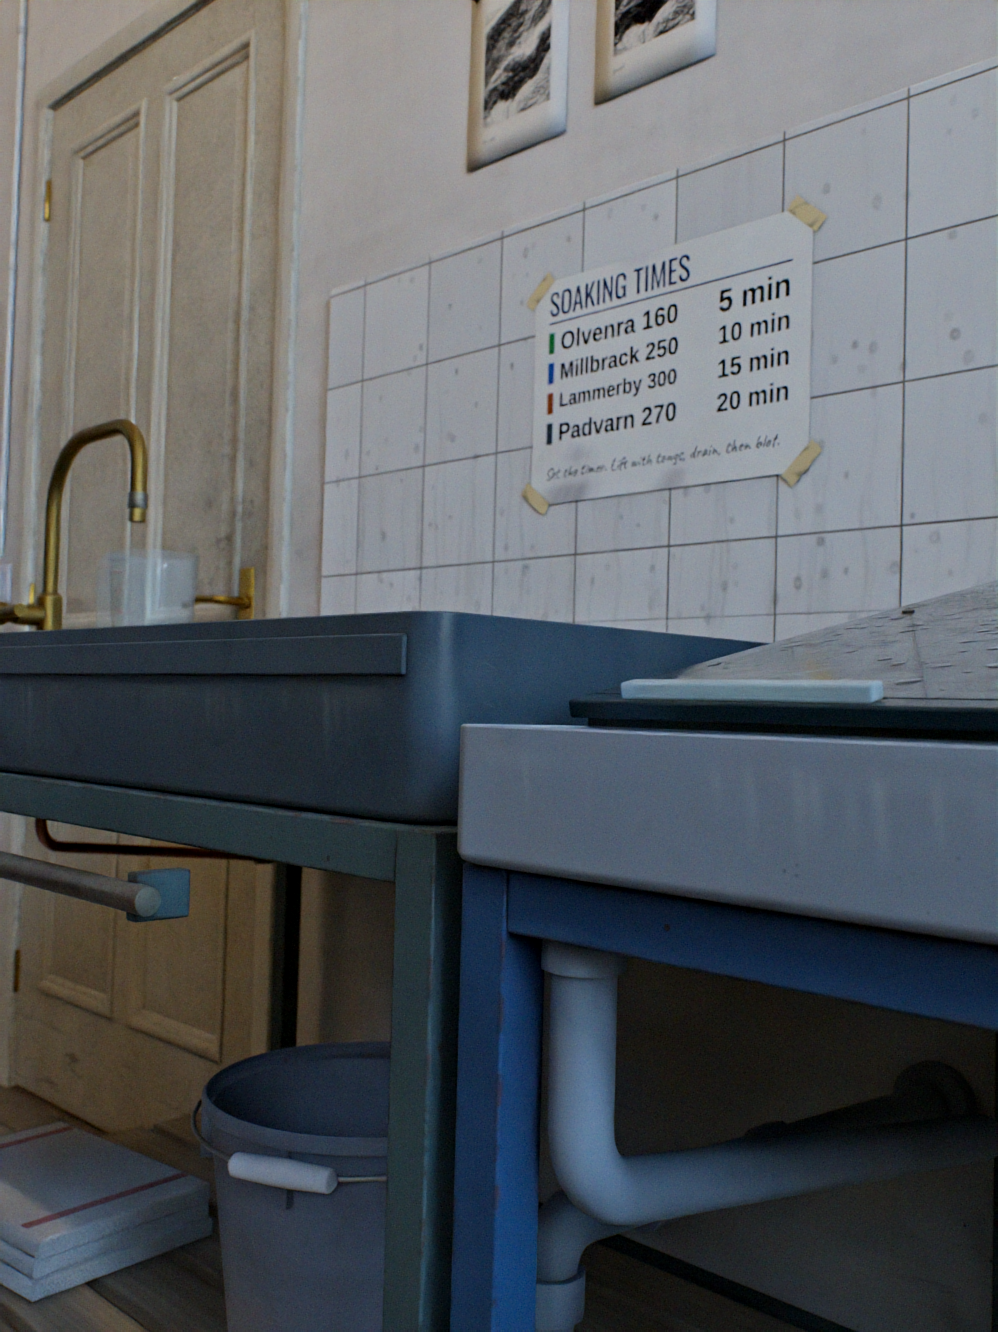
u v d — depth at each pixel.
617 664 0.753
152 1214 1.335
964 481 1.262
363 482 1.946
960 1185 1.245
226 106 2.307
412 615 0.664
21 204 2.906
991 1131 0.880
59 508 1.607
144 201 2.501
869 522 1.334
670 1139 1.495
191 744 0.811
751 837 0.483
